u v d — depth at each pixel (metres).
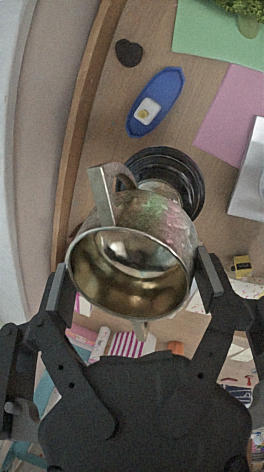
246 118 0.301
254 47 0.218
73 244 0.106
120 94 0.326
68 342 0.101
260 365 0.076
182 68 0.278
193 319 0.680
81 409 0.054
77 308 0.548
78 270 0.134
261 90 0.265
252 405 0.060
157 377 0.069
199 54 0.251
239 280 0.485
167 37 0.250
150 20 0.236
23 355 0.095
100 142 0.390
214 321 0.083
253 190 0.359
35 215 0.408
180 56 0.266
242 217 0.415
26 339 0.089
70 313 0.115
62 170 0.379
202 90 0.293
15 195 0.305
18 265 0.386
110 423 0.050
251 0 0.124
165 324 0.737
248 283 0.482
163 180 0.183
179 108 0.321
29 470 2.080
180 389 0.058
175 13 0.220
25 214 0.364
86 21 0.222
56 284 0.111
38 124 0.278
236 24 0.203
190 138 0.349
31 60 0.186
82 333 0.898
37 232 0.450
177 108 0.322
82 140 0.385
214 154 0.355
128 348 0.765
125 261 0.170
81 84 0.276
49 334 0.086
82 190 0.468
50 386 1.820
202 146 0.352
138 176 0.188
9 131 0.210
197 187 0.203
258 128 0.292
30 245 0.438
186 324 0.708
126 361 0.076
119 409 0.060
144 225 0.096
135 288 0.160
